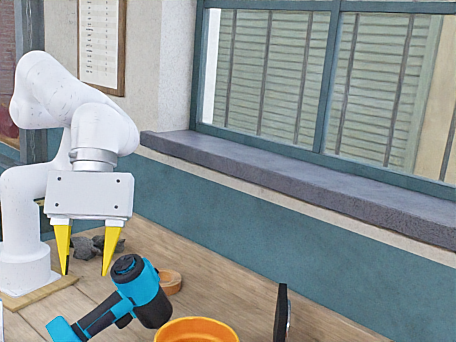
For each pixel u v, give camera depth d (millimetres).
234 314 1082
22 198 1040
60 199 754
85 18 1451
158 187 1351
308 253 1021
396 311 898
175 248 1299
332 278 988
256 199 1101
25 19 1649
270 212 1077
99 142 764
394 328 907
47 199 752
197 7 1307
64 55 1602
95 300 1091
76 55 1549
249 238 1134
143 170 1388
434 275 838
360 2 986
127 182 767
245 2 1193
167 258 1326
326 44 1054
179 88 1340
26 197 1046
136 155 1401
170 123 1347
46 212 748
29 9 1651
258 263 1126
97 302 1084
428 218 804
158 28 1250
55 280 1139
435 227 794
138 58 1327
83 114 771
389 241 887
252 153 1165
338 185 953
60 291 1116
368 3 974
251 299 1127
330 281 992
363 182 991
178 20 1277
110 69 1400
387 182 1000
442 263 825
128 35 1343
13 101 931
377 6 962
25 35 1663
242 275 1135
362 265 934
